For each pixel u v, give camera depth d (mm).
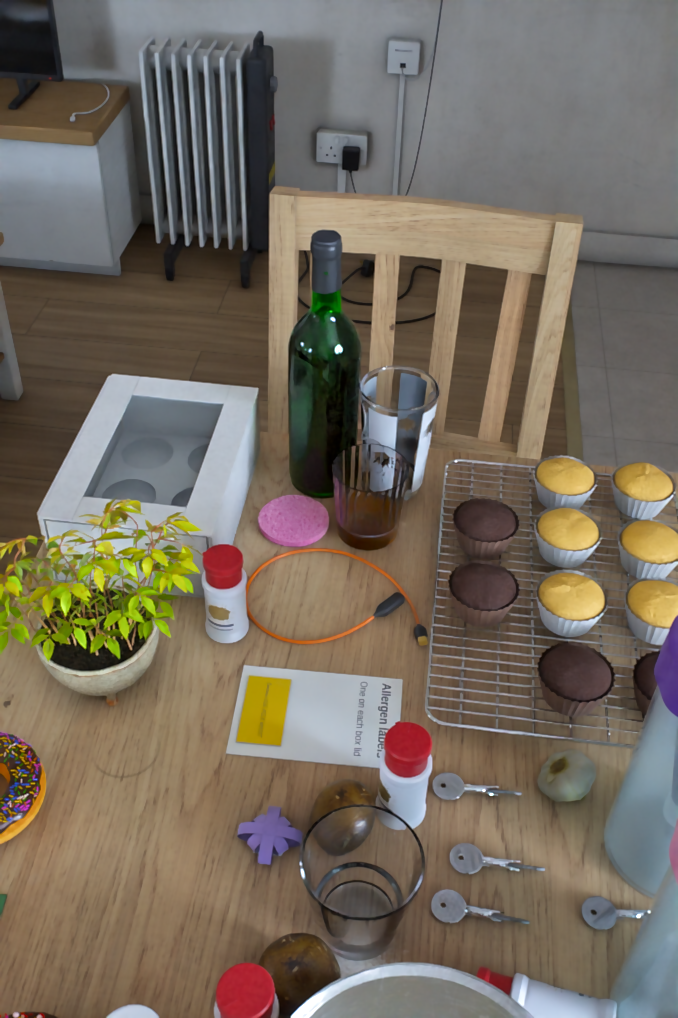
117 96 2864
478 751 921
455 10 2762
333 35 2843
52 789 881
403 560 1099
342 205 1367
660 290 3047
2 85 2903
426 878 829
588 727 922
